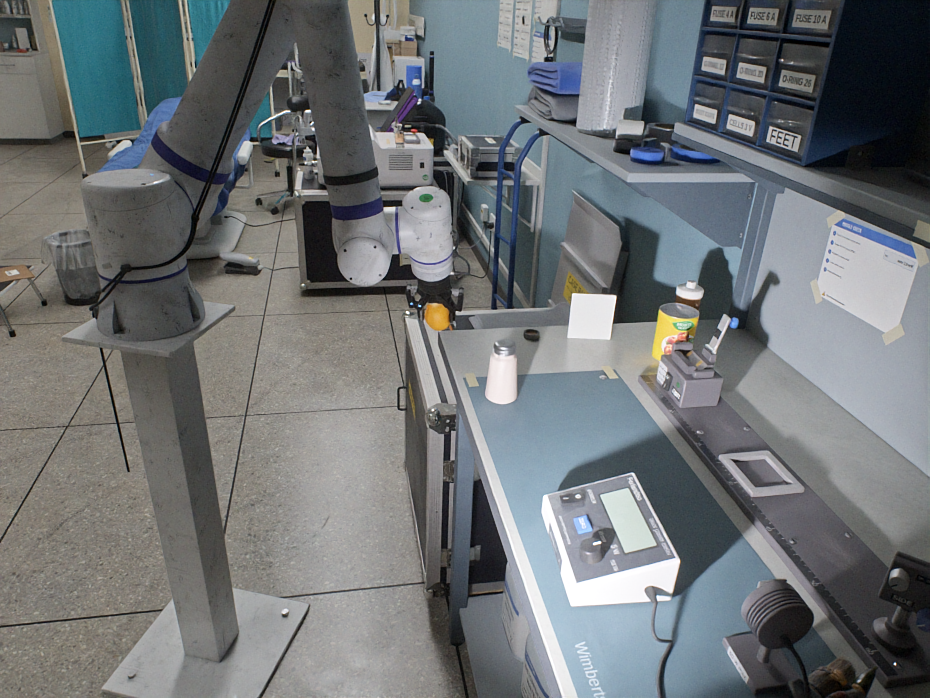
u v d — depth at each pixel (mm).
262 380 3070
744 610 724
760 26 1113
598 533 860
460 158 3248
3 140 7244
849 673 717
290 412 2847
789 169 985
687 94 1819
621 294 2311
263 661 1767
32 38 7115
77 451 2551
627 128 1692
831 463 1099
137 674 1718
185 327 1342
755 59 1136
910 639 760
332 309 3788
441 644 1853
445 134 4627
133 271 1263
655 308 2067
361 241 1302
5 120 7114
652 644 773
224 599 1737
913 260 1082
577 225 2587
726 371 1366
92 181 1224
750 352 1446
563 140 1849
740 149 1101
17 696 1665
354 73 1199
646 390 1277
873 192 847
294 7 1138
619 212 2294
